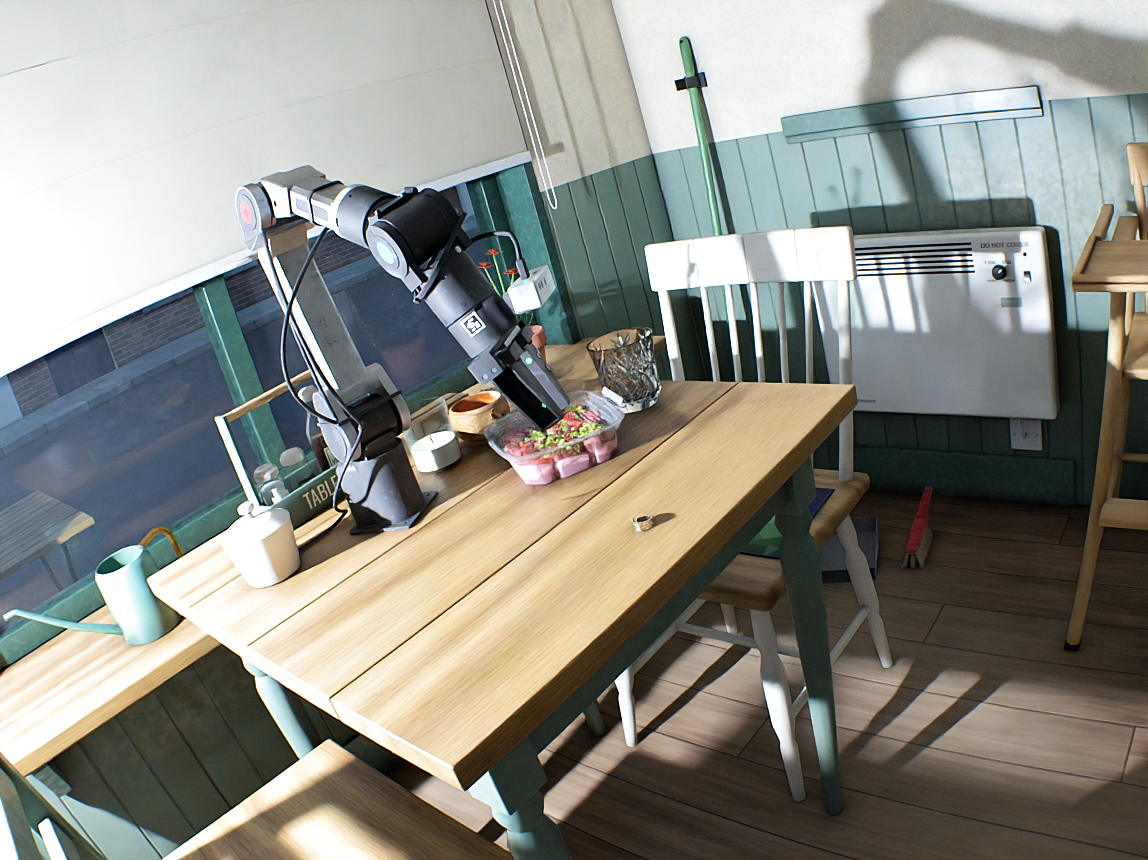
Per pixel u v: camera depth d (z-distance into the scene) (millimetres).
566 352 1995
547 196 1955
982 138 1649
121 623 1115
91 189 1150
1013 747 1260
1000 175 1660
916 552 1830
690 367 2414
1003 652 1492
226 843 913
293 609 853
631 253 2194
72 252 1137
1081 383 1733
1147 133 1389
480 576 823
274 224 882
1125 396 1574
